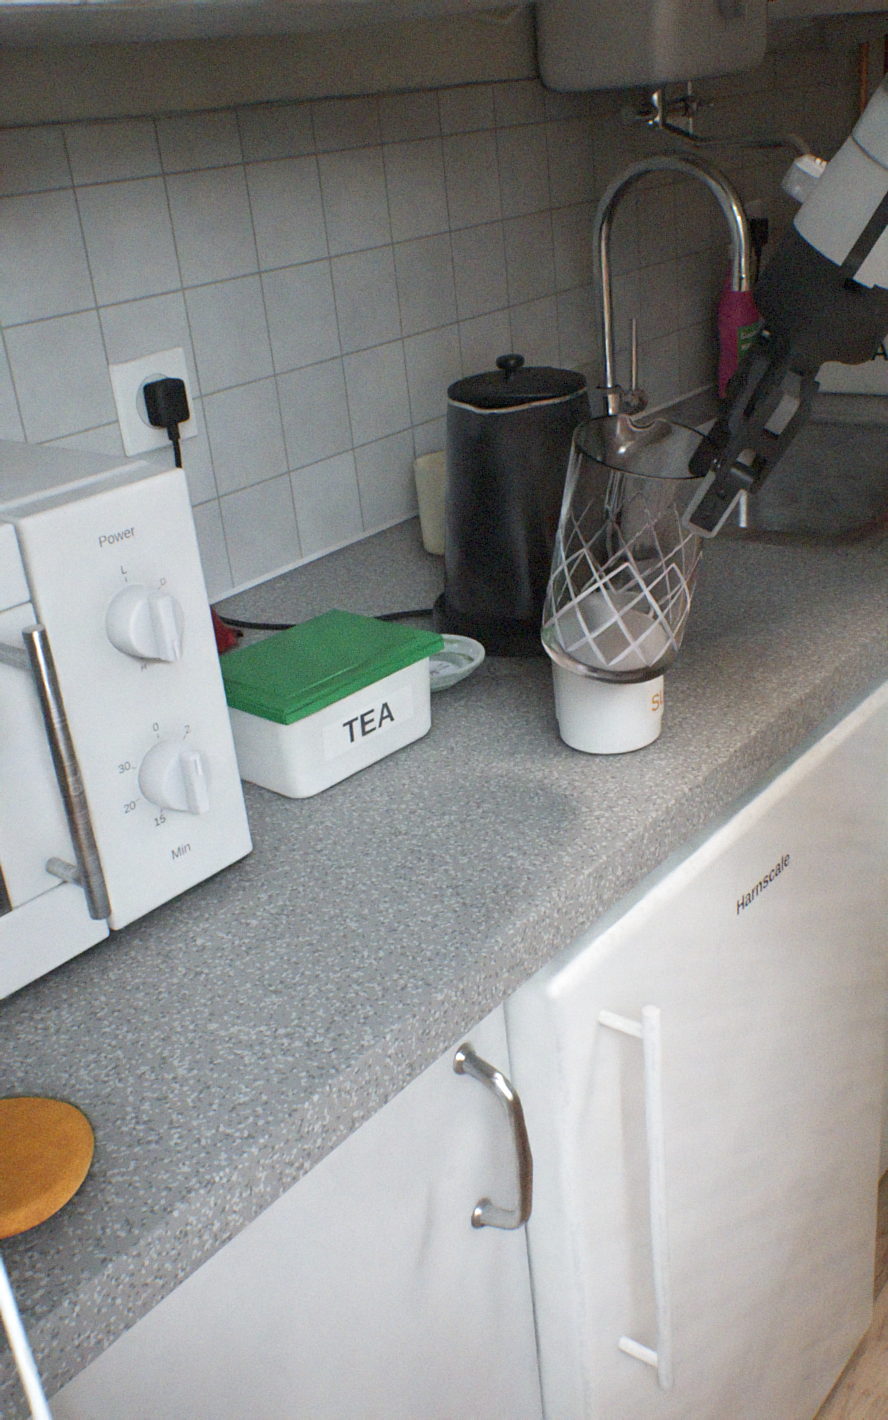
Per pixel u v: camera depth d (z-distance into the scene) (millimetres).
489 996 803
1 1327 578
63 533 737
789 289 726
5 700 730
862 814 1230
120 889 816
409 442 1586
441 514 1443
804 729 1091
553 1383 1037
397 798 977
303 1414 806
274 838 940
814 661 1131
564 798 955
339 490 1510
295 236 1389
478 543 1178
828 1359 1467
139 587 771
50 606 740
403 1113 827
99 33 1042
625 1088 964
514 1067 920
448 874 877
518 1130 855
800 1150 1272
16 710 737
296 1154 690
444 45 1521
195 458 1343
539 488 1150
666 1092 1019
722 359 2000
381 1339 856
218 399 1351
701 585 1318
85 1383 661
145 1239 617
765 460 750
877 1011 1371
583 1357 1005
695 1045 1043
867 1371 1571
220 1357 737
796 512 1926
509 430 1130
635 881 917
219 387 1350
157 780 799
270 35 1329
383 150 1463
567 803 948
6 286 1149
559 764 1003
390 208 1488
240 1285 738
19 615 726
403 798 976
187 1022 759
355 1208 807
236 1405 755
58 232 1178
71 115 1178
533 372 1181
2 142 1122
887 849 1301
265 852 923
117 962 819
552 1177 941
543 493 1152
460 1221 903
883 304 718
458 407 1156
